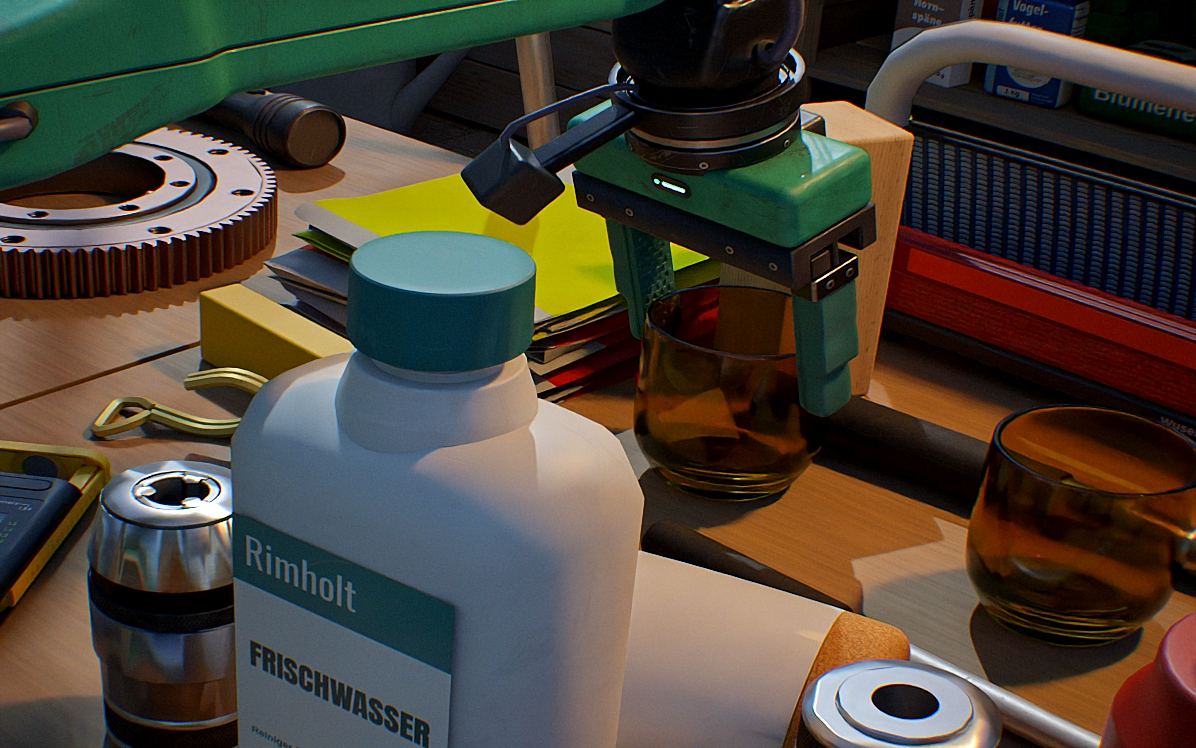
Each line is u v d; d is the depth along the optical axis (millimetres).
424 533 457
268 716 521
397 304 448
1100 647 734
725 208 720
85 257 967
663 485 833
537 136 1164
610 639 489
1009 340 928
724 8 673
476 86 3408
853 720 513
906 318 963
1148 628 748
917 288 954
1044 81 3008
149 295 986
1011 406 925
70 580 736
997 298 924
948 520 819
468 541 454
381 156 1202
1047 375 917
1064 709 695
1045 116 2999
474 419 463
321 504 473
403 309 448
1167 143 2922
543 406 485
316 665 499
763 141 710
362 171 1175
